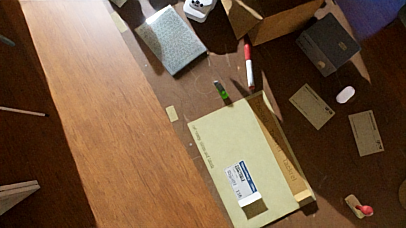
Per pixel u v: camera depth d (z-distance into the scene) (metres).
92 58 1.476
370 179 0.585
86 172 1.414
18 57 1.466
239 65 0.603
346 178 0.584
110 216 1.395
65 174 1.411
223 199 0.571
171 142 1.440
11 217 1.383
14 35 1.478
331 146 0.590
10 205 1.328
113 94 1.458
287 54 0.608
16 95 1.446
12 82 1.452
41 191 1.399
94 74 1.467
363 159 0.589
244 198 0.572
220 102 0.594
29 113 1.317
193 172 1.427
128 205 1.403
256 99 0.594
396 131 0.597
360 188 0.582
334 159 0.587
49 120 1.437
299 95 0.599
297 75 0.604
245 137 0.585
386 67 1.510
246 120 0.589
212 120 0.587
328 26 0.558
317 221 0.573
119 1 0.593
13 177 1.403
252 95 0.595
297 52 0.609
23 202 1.392
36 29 1.484
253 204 0.572
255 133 0.587
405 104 1.491
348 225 0.574
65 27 1.489
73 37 1.485
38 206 1.392
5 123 1.429
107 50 1.482
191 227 1.399
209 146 0.582
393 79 1.504
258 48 0.608
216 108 0.592
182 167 1.429
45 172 1.409
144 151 1.432
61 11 1.498
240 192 0.573
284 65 0.606
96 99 1.454
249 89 0.591
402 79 1.505
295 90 0.601
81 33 1.488
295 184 0.577
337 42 0.555
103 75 1.468
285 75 0.603
